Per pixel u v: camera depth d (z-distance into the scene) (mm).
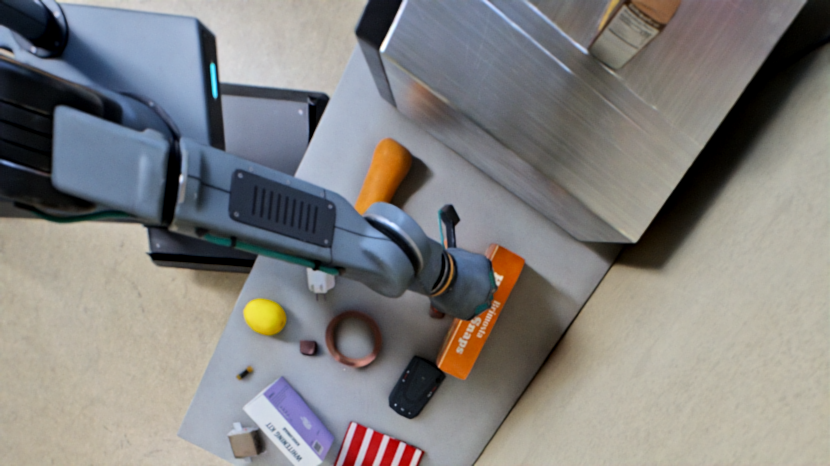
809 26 707
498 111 581
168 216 451
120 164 418
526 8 546
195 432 1011
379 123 826
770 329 460
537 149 597
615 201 622
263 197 478
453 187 866
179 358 1835
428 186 864
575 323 952
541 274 927
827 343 393
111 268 1711
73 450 1950
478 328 851
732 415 448
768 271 506
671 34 560
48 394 1863
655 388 585
